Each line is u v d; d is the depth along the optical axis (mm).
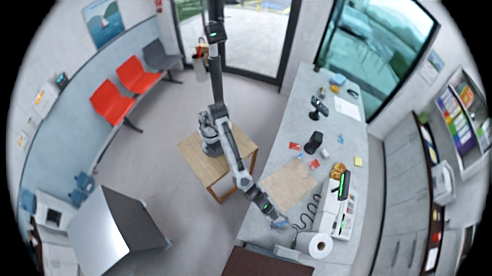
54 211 625
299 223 799
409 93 1154
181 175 1643
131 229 799
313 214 824
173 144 1817
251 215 815
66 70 647
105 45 1040
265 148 1854
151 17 1459
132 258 701
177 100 2166
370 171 1771
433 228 522
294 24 1297
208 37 397
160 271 1109
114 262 529
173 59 1998
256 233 769
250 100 2206
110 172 1562
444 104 650
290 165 964
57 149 822
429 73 725
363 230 1392
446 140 738
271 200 859
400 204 1162
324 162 986
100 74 1209
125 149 1739
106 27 881
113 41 1130
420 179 943
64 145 939
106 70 1277
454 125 495
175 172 1654
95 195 715
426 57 626
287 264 408
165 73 2492
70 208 945
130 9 1026
